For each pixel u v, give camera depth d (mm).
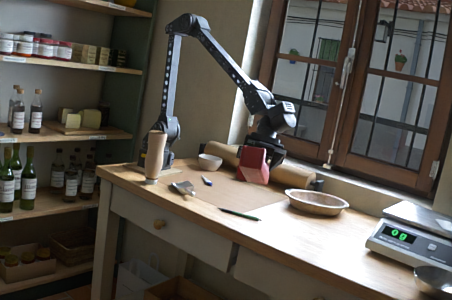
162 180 1453
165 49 2087
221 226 1141
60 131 1898
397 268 1015
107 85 2305
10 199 1734
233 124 1864
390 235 1087
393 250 1045
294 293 1034
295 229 1196
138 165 1544
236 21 1810
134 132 2181
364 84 1581
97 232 1533
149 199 1315
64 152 2234
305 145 1733
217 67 1887
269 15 1867
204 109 1944
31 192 1811
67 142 2233
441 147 1392
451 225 1107
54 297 2011
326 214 1366
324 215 1375
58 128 1914
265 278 1088
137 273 2001
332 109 1651
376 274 963
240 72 1266
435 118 1400
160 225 1286
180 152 2049
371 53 1557
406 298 852
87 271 2160
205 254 1213
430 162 1418
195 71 1970
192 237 1242
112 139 2292
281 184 1694
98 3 1805
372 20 1527
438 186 1320
